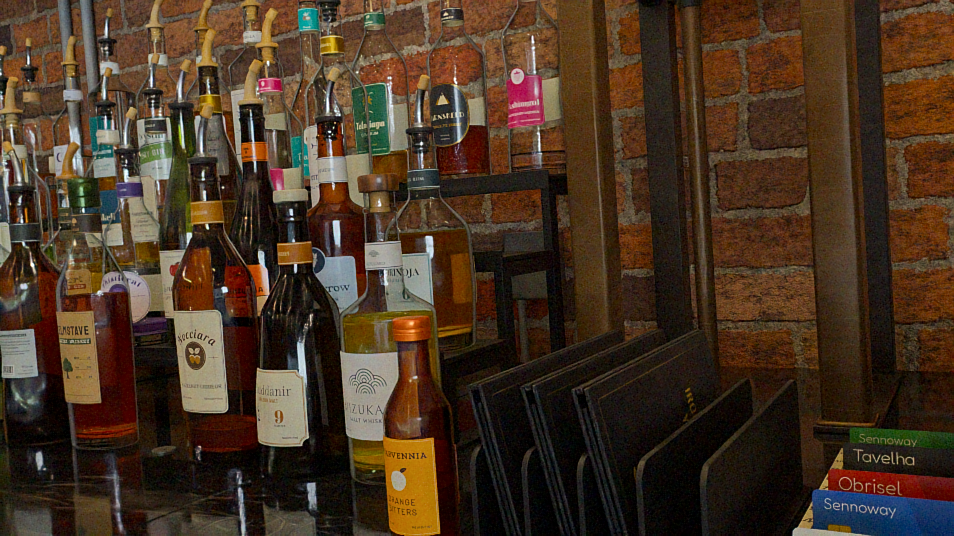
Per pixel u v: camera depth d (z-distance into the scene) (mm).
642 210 1240
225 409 846
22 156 1260
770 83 1141
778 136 1141
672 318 1161
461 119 1152
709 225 932
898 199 1076
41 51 1884
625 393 522
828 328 815
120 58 1762
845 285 805
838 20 792
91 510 735
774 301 1159
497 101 1343
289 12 1535
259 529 657
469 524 636
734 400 629
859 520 476
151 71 1295
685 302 1155
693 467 538
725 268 1187
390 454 563
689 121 929
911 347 1081
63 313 956
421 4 1399
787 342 1154
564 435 515
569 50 924
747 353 1181
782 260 1150
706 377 655
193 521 687
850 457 576
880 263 1031
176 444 953
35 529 696
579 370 554
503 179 1084
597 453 484
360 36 1463
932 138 1053
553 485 503
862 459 572
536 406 506
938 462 550
